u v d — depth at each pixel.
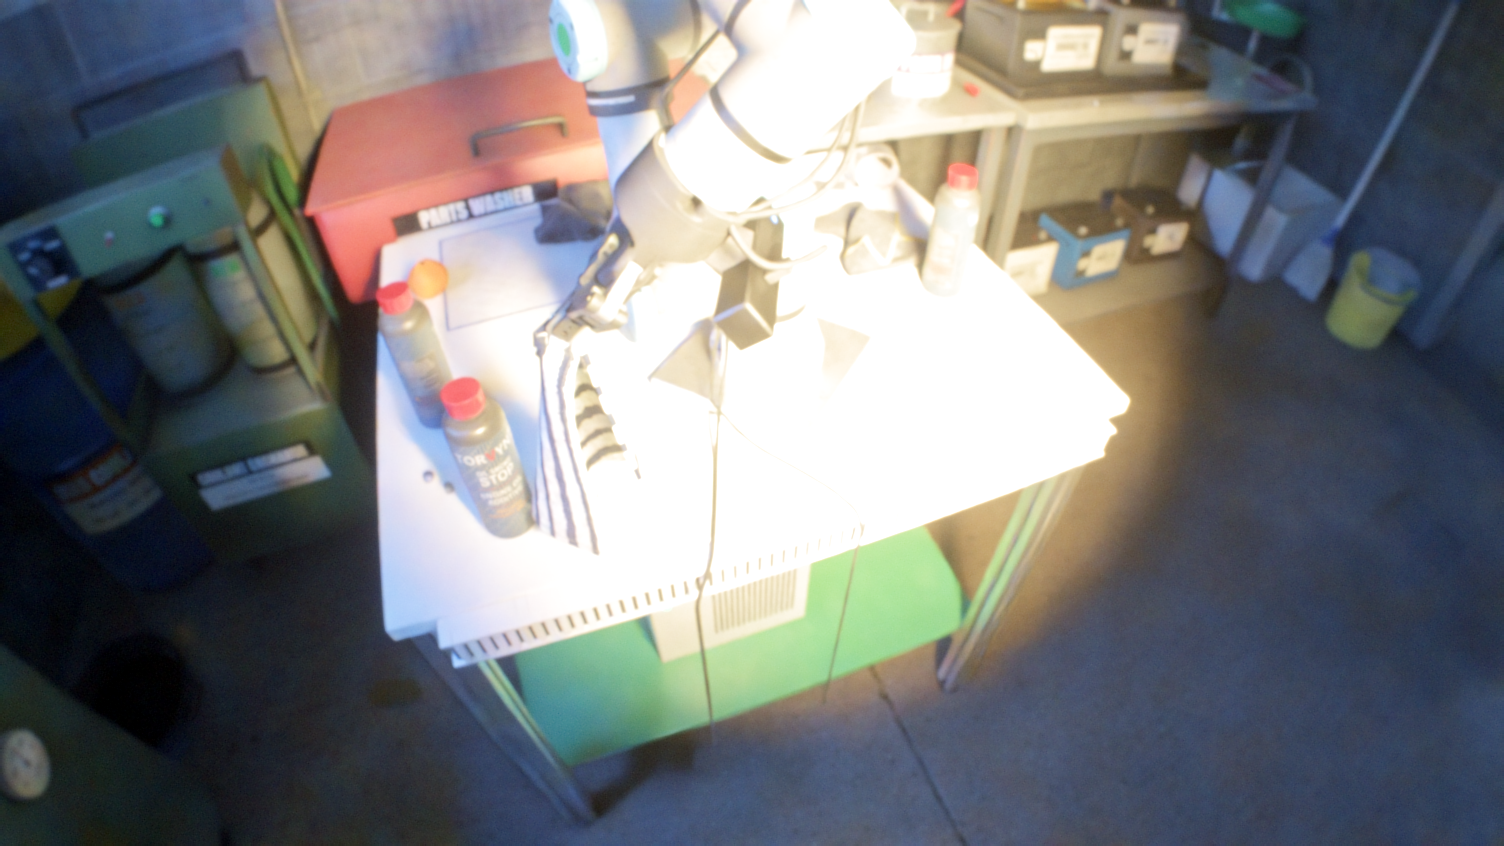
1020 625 1.529
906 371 0.851
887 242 0.997
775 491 0.731
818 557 0.726
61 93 1.142
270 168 1.359
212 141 1.264
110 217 0.929
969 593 1.593
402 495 0.730
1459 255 1.939
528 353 0.885
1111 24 1.532
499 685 0.797
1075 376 0.842
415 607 0.637
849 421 0.796
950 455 0.759
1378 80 2.041
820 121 0.359
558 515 0.617
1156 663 1.438
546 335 0.519
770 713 1.412
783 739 1.372
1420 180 2.009
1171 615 1.519
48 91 1.121
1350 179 2.302
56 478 1.239
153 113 1.195
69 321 1.221
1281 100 1.626
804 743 1.365
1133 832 1.188
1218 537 1.662
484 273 1.010
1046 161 2.332
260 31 1.267
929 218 1.095
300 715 1.377
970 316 0.923
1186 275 2.159
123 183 0.948
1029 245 1.936
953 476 0.743
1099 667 1.444
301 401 1.347
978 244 1.664
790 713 1.411
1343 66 2.159
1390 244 2.212
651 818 1.262
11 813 0.638
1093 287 2.099
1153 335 2.226
